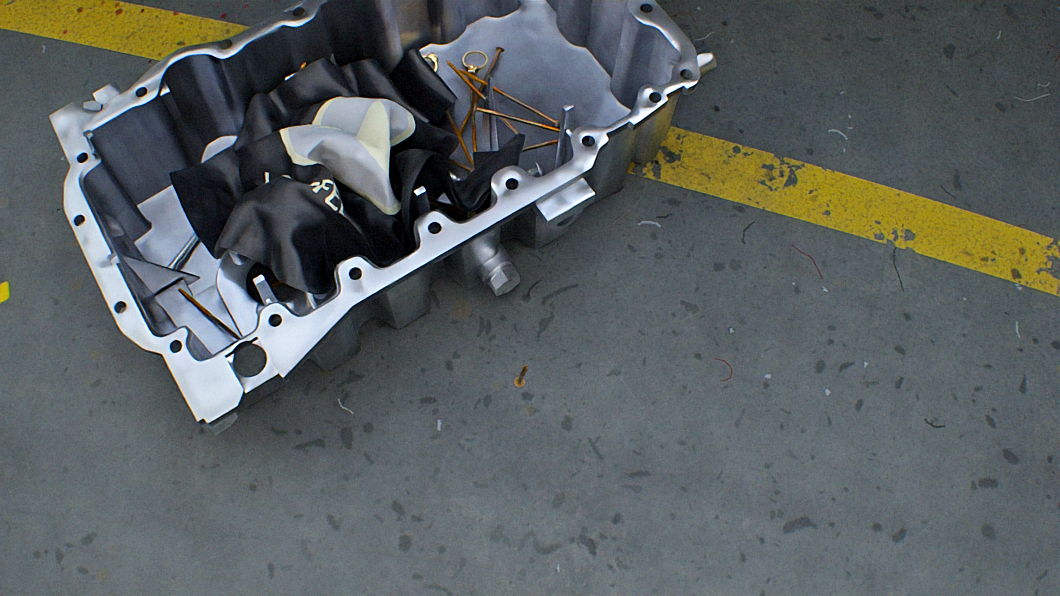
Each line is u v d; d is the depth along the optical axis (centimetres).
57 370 76.9
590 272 80.4
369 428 75.7
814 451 75.2
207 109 80.6
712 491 74.1
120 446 74.8
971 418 76.1
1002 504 73.5
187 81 76.7
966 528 72.8
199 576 71.3
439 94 81.7
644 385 77.1
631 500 73.8
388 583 71.4
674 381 77.2
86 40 88.7
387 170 72.0
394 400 76.5
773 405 76.5
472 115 83.8
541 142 84.1
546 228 77.7
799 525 73.1
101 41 88.6
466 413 76.2
